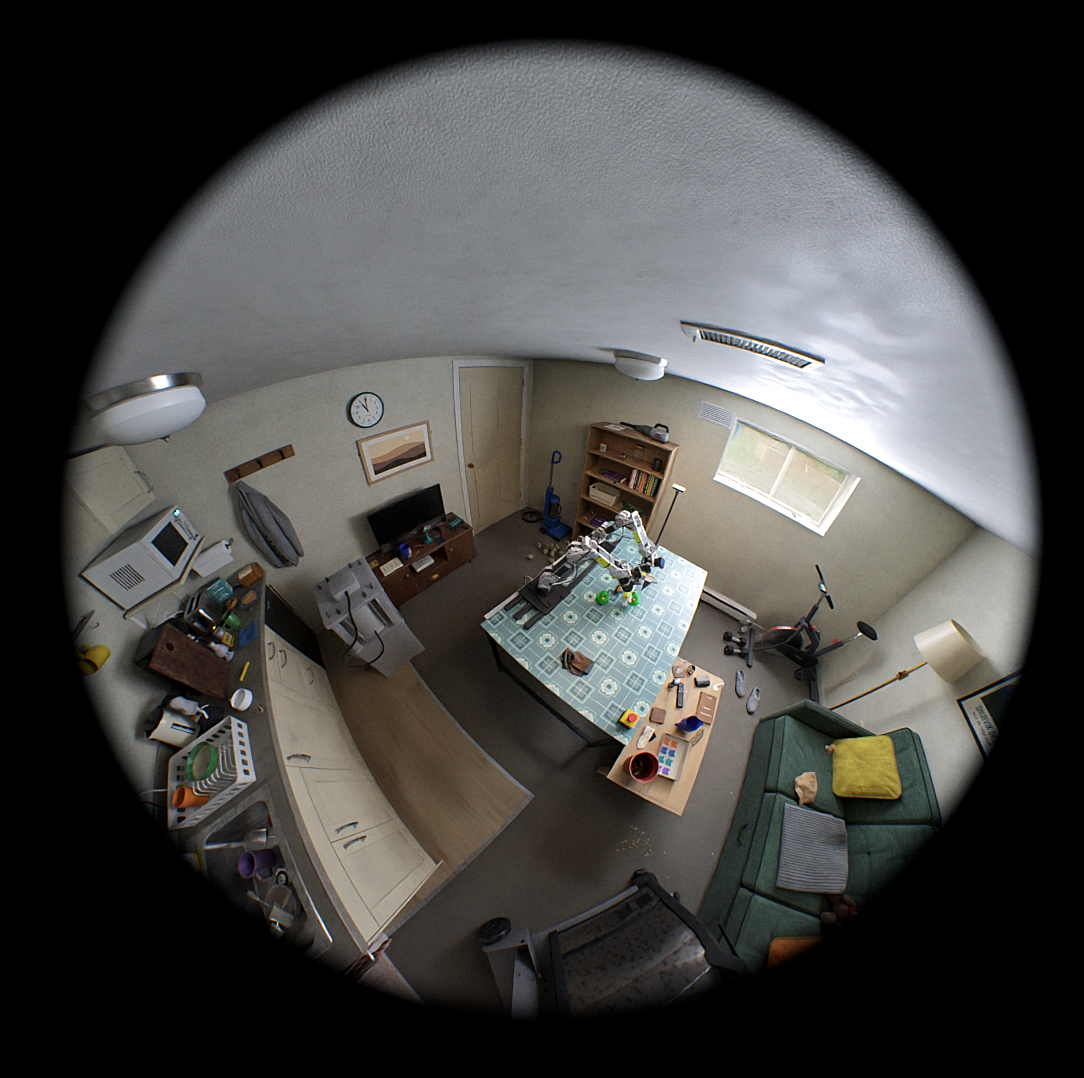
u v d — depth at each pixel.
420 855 0.467
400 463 1.749
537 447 2.949
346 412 1.196
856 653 1.012
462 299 0.321
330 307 0.203
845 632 1.192
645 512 2.276
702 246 0.102
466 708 1.369
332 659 1.385
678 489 1.475
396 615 1.352
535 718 1.373
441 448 2.035
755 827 0.471
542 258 0.181
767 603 1.781
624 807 0.856
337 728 0.859
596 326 0.530
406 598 1.920
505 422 2.505
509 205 0.088
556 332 0.688
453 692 1.450
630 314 0.367
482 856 0.582
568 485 2.916
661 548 1.800
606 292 0.273
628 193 0.067
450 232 0.115
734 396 1.341
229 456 0.637
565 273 0.220
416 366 1.441
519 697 1.494
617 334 0.591
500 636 1.133
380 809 0.585
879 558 0.868
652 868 0.514
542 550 2.834
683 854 0.548
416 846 0.507
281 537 1.037
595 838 0.705
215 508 0.634
